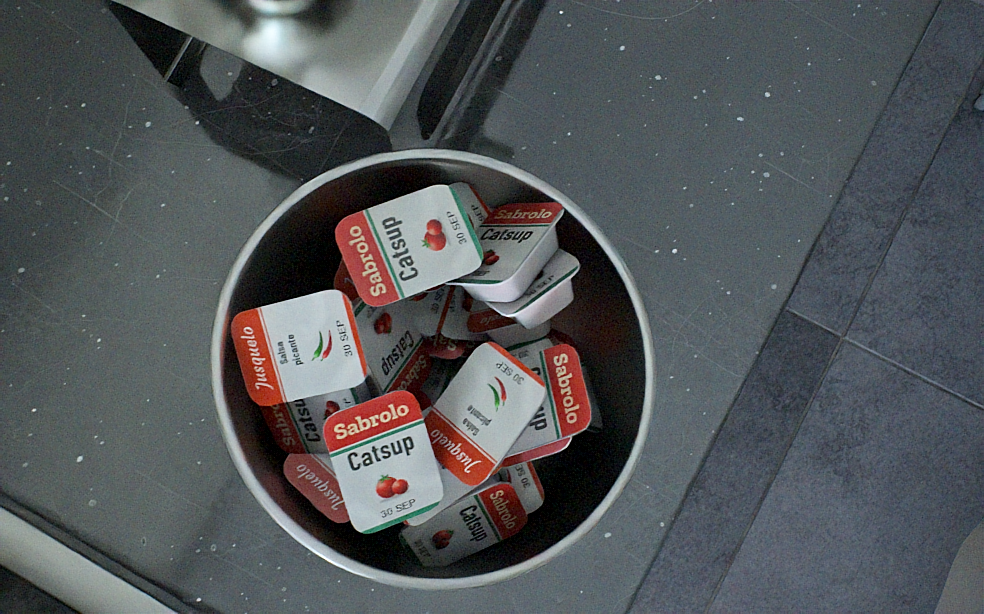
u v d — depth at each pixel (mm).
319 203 428
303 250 452
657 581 1427
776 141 563
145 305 557
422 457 409
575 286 496
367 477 403
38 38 593
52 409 547
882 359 1482
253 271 418
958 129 1548
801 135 563
